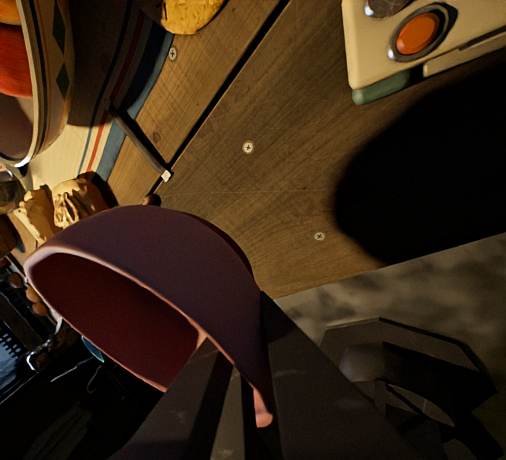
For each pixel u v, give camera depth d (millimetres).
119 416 2544
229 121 188
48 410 2237
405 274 298
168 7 165
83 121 287
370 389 324
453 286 276
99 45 221
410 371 310
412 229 155
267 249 228
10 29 215
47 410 2233
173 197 265
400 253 166
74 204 320
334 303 377
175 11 164
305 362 51
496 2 67
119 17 196
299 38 141
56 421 2094
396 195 151
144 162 264
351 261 188
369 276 325
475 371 300
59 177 391
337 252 191
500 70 107
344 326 378
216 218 245
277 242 218
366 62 88
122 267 59
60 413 2279
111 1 194
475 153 124
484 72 110
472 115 118
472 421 335
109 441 2274
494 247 240
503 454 334
